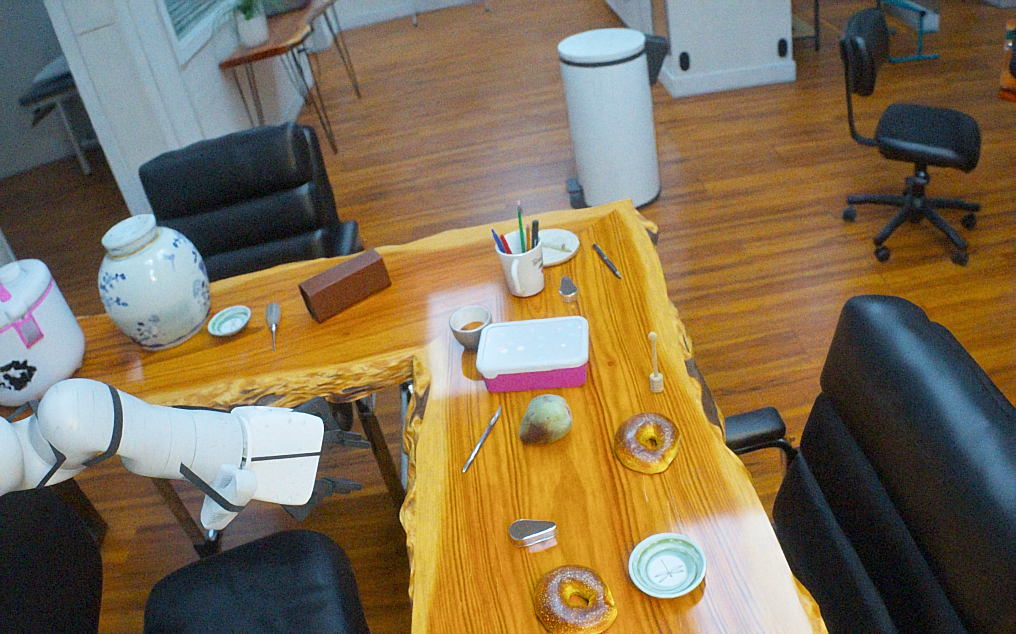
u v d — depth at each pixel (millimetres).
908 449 822
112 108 2831
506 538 1013
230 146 1918
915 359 855
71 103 5348
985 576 678
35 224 4519
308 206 1997
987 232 2613
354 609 1366
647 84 2926
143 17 2841
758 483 1940
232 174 1936
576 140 3079
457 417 1221
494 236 1389
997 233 2596
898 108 2554
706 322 2506
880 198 2697
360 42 6306
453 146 4043
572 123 3050
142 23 2827
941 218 2511
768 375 2252
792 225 2876
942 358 840
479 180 3651
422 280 1566
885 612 896
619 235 1569
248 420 756
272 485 776
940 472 762
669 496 1018
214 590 1395
